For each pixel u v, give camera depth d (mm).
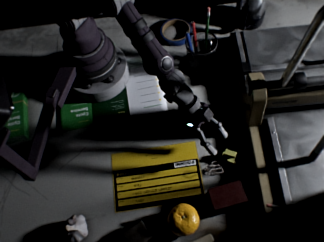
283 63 903
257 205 791
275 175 771
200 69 970
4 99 487
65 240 795
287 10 1043
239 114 899
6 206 845
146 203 816
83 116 940
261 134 823
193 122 725
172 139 885
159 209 808
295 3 1052
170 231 783
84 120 933
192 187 824
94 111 944
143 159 867
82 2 667
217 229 775
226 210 771
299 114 833
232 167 837
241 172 829
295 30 948
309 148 792
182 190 822
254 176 808
